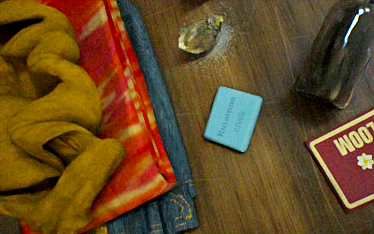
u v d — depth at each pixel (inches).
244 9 10.50
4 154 8.47
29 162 8.66
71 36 9.47
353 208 8.52
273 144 9.67
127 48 10.62
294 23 9.73
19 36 8.66
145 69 11.13
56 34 8.47
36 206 8.84
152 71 11.08
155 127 9.70
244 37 10.41
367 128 8.55
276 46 9.91
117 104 9.81
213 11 11.00
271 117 9.77
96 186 8.63
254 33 10.27
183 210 9.83
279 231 9.37
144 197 9.23
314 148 9.10
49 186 9.48
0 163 8.48
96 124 8.62
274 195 9.52
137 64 10.40
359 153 8.59
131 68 10.38
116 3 11.05
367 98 8.67
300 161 9.28
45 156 8.19
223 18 10.26
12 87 9.64
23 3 9.41
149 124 9.80
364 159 8.52
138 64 10.40
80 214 8.81
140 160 9.04
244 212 9.87
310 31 9.50
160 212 9.90
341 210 8.69
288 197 9.34
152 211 10.08
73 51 8.67
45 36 8.47
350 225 8.56
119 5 11.76
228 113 10.02
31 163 8.68
